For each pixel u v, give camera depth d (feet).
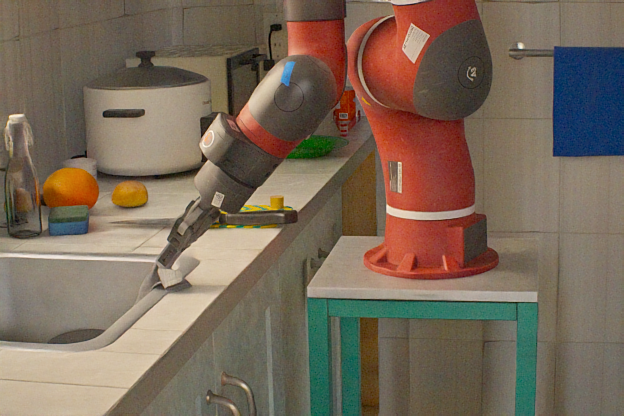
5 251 6.153
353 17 10.330
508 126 10.257
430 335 10.783
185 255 5.980
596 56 9.723
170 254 5.419
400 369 10.906
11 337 6.179
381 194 10.605
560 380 10.627
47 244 6.308
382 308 5.749
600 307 10.417
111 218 6.879
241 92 9.695
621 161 10.120
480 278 5.842
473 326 10.685
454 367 10.800
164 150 7.860
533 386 5.686
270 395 6.529
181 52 9.453
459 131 5.969
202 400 5.202
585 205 10.261
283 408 6.769
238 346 5.894
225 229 6.532
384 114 5.838
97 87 7.897
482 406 10.824
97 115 7.902
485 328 10.667
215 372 5.401
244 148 5.132
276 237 6.375
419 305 5.712
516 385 5.700
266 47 10.032
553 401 10.681
